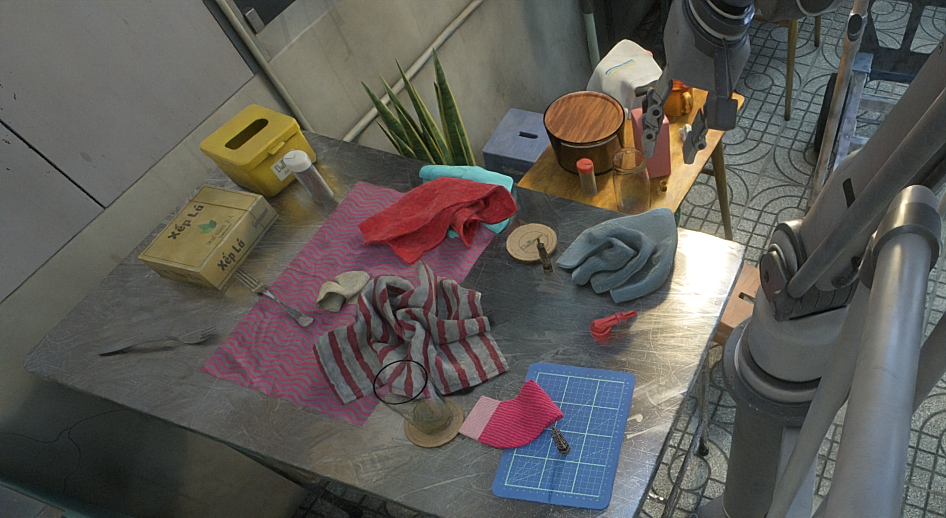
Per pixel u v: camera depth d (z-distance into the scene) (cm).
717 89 47.7
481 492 70.6
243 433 73.9
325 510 148.7
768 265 44.8
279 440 73.5
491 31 159.3
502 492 70.3
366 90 117.2
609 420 74.7
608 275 81.8
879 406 12.8
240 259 85.7
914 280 15.4
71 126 83.7
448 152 141.8
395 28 130.0
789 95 206.9
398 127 125.5
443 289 81.7
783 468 56.7
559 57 193.8
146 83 90.4
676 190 127.4
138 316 81.8
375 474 71.6
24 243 83.0
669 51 49.0
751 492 84.3
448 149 132.5
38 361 78.4
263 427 74.3
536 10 174.6
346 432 74.1
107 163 89.0
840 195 34.7
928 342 24.5
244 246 85.8
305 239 88.2
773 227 191.8
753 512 92.6
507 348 79.8
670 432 74.7
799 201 197.0
